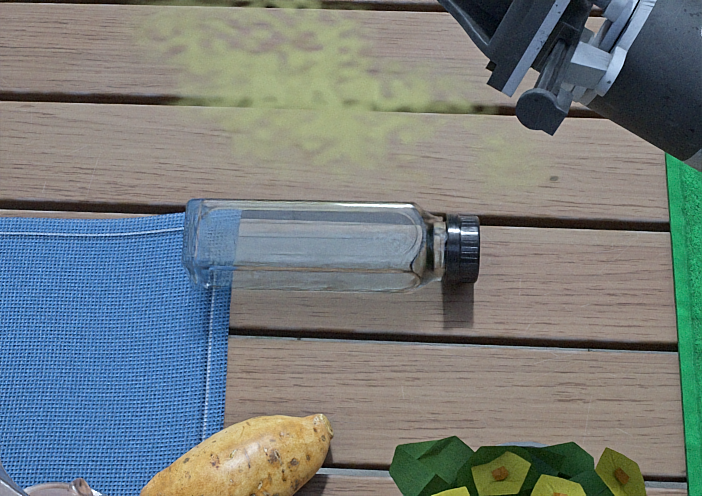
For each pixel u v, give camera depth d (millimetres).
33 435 623
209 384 632
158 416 625
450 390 628
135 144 697
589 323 642
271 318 648
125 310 651
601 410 621
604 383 628
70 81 717
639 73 352
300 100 706
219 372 634
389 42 723
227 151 693
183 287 656
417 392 628
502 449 480
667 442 613
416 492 503
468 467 481
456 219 624
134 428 623
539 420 620
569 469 507
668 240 662
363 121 700
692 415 615
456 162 686
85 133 701
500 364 634
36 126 704
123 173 689
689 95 351
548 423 619
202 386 631
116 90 713
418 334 644
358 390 630
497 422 620
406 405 625
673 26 348
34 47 728
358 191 680
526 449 514
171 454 616
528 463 472
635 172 681
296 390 630
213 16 734
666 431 616
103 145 697
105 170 690
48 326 649
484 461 480
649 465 608
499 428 619
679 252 654
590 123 695
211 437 584
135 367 637
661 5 349
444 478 505
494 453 479
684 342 632
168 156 693
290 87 710
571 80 339
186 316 648
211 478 561
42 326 649
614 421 619
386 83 710
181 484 562
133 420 625
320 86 710
